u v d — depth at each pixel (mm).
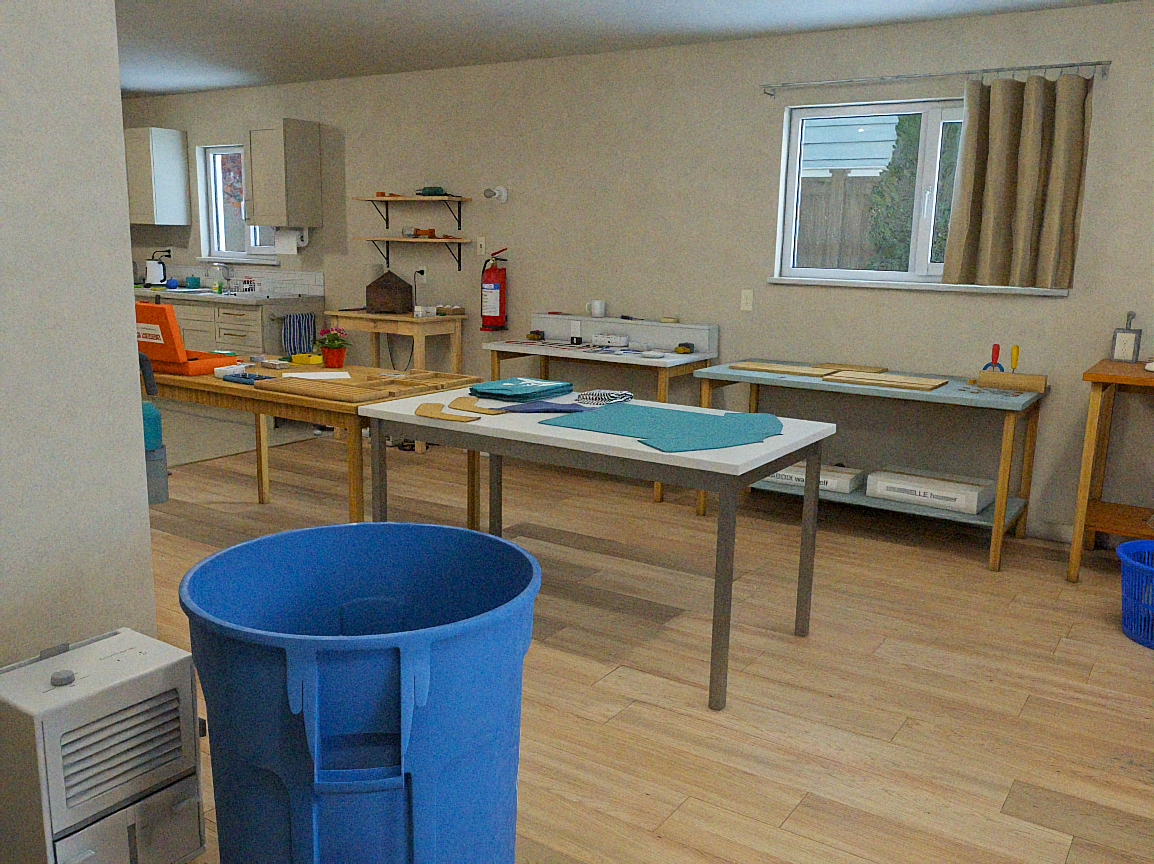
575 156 5892
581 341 5777
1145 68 4256
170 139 7709
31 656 2173
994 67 4579
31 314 2078
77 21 2079
